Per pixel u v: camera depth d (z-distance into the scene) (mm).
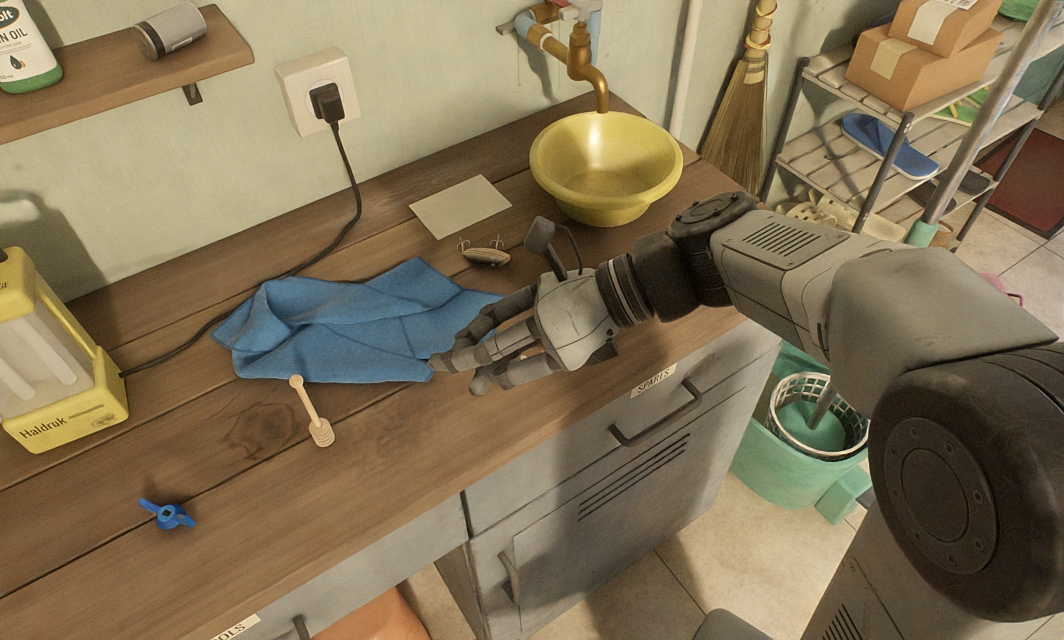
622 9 1041
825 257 377
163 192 820
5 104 594
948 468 253
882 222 1659
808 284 361
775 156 1537
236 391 737
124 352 778
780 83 1408
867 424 1374
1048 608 228
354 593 727
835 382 347
